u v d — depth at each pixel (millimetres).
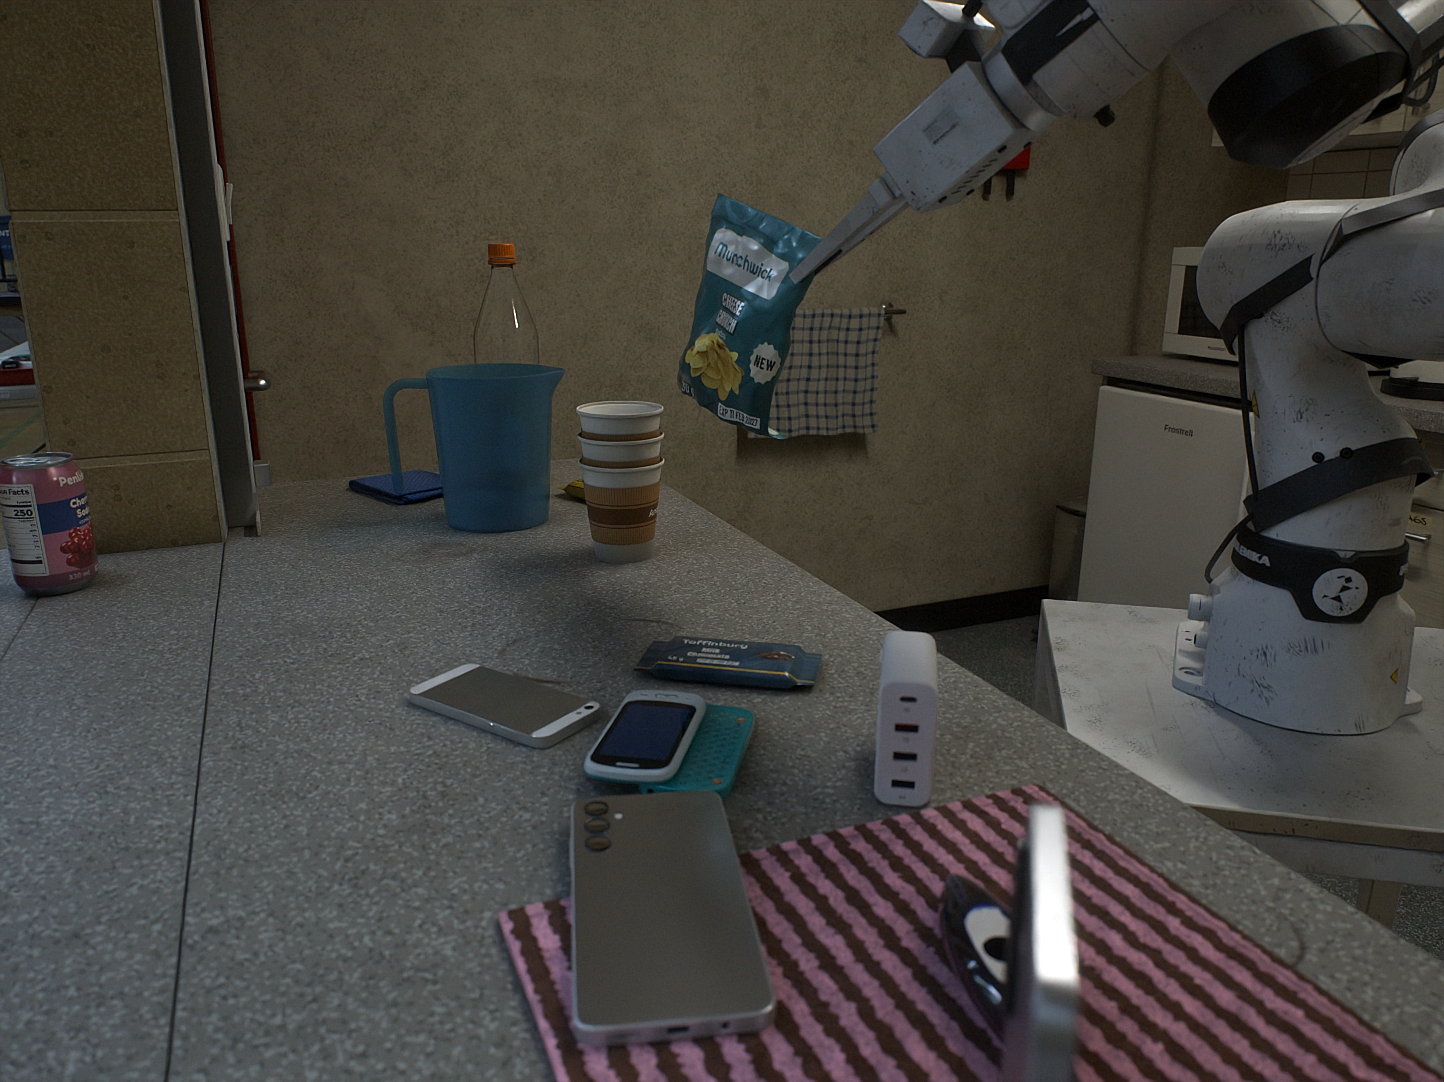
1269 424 776
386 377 2445
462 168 2390
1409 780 709
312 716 662
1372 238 695
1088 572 2720
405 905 475
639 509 956
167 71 932
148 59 911
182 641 783
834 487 3008
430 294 2435
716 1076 372
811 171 2727
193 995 416
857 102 2727
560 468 1368
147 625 815
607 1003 395
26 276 917
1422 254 664
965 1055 381
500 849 519
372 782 582
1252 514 791
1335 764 732
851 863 499
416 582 918
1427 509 1915
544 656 758
